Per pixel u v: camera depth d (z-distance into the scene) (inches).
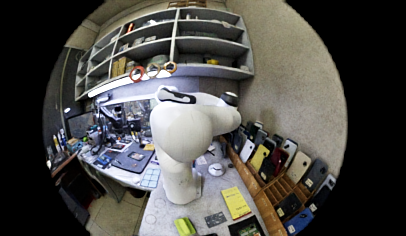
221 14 12.03
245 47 15.44
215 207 9.32
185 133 4.46
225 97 15.04
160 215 7.39
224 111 10.67
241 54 20.00
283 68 8.30
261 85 16.23
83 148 13.80
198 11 11.74
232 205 8.99
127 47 14.29
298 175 4.66
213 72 21.44
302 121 6.43
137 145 26.11
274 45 7.66
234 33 16.28
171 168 8.33
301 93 5.97
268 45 9.23
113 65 15.46
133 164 17.00
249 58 17.12
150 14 9.84
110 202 16.79
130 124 20.34
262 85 15.87
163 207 8.96
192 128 4.60
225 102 15.26
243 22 11.74
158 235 3.88
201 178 15.97
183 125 4.50
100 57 14.99
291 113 8.80
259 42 11.36
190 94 18.75
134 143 27.16
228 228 5.19
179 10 10.53
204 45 18.30
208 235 4.44
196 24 14.38
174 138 4.42
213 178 15.82
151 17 11.56
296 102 7.40
